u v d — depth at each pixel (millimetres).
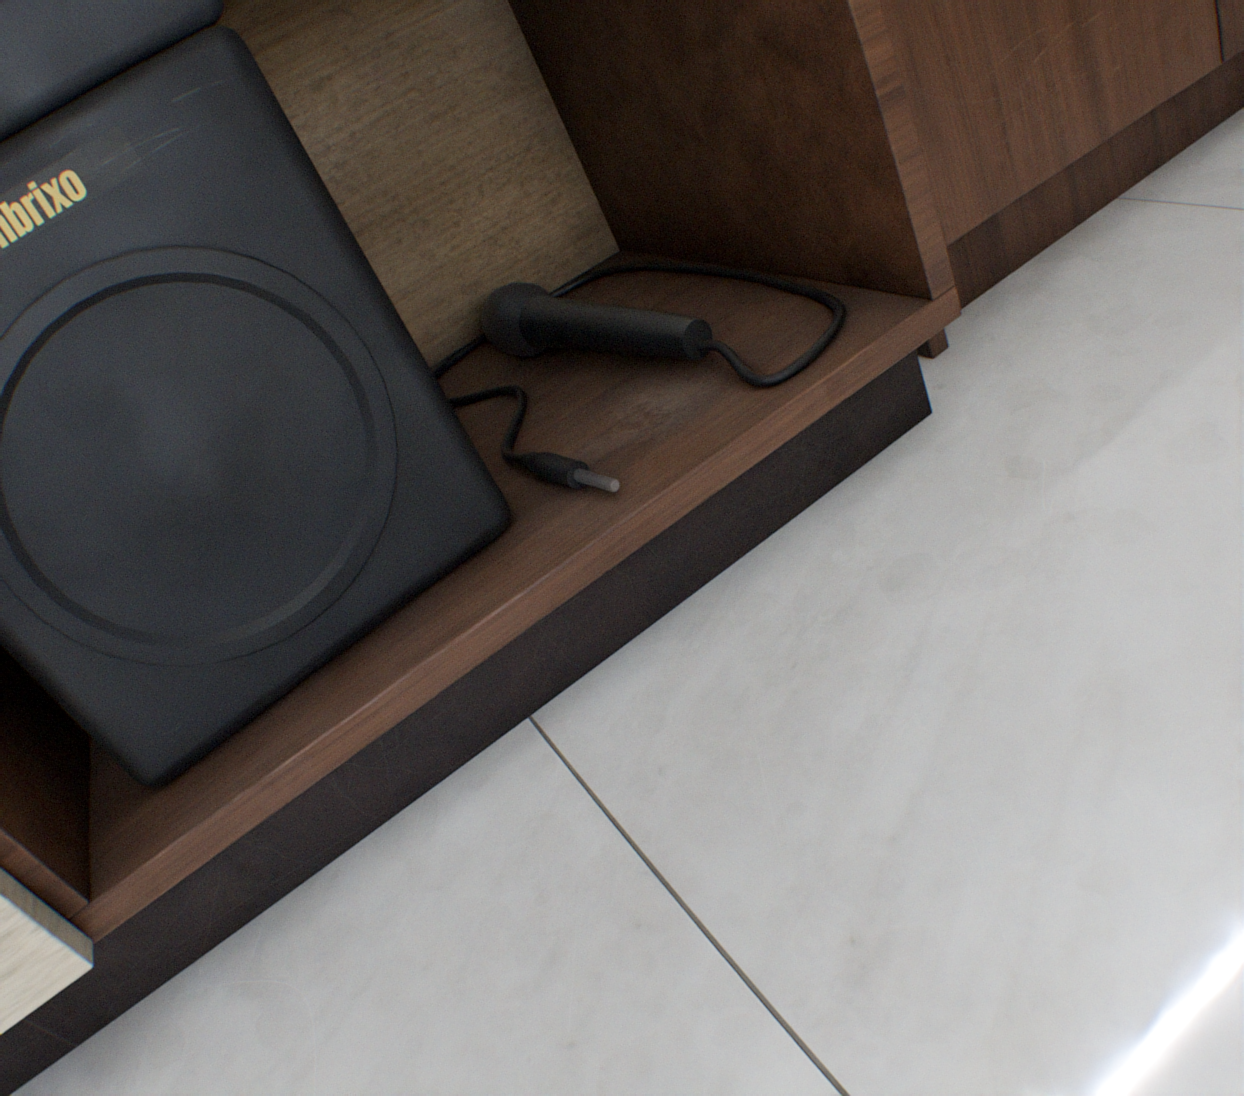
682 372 520
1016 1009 273
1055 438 484
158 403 347
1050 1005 270
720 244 614
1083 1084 247
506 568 431
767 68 459
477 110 659
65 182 305
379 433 396
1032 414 509
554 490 471
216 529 375
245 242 346
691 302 598
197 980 424
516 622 413
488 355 679
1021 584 414
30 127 297
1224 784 299
